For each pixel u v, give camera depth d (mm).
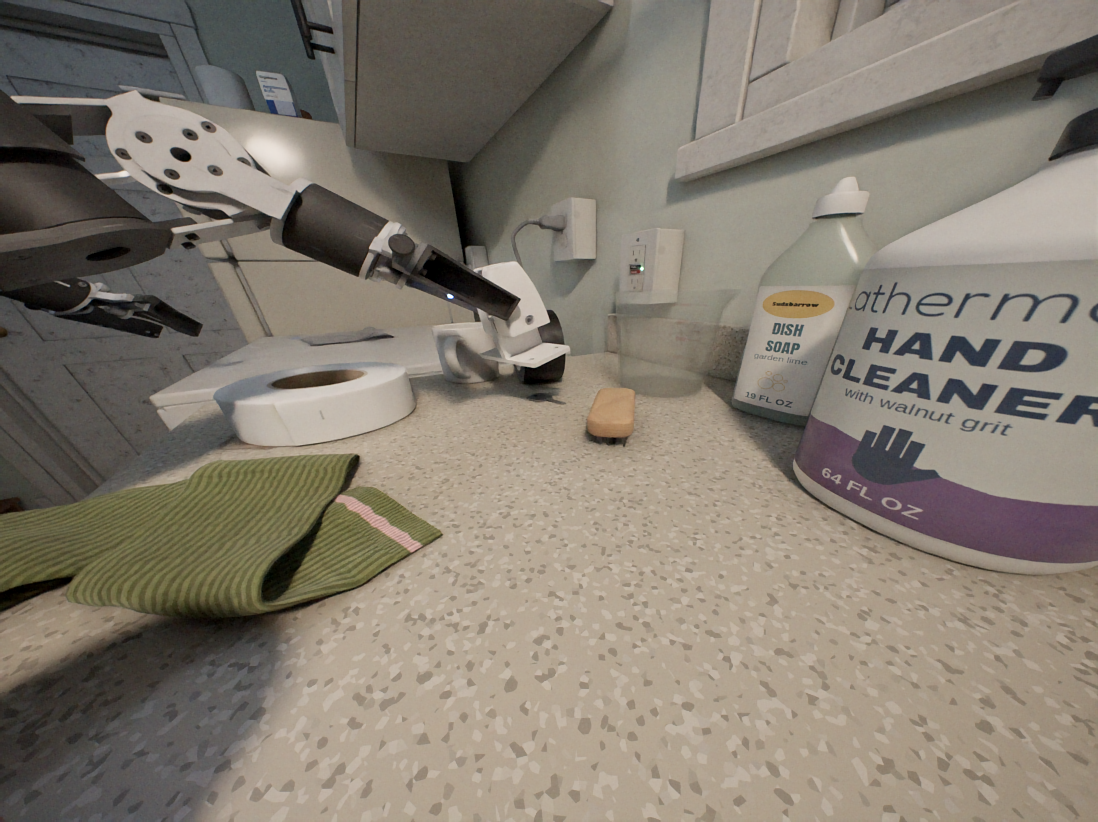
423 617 140
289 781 94
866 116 275
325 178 931
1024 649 122
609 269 623
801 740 100
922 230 149
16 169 141
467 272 245
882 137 283
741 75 346
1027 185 130
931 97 246
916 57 244
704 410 354
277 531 175
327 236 220
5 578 144
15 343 1309
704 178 423
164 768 97
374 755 99
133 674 122
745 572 157
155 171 178
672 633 131
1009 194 132
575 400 395
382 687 116
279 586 152
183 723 108
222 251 902
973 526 146
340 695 114
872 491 173
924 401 146
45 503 1451
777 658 121
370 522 190
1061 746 97
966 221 133
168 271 1411
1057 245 108
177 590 139
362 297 1086
